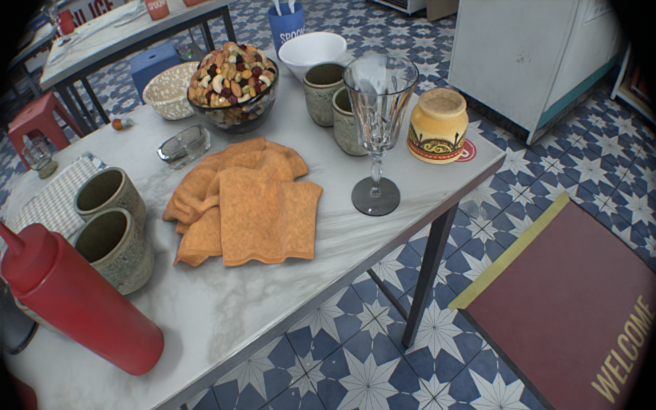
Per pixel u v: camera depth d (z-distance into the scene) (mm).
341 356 1022
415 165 451
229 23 1217
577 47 1229
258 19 3066
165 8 1063
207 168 438
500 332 1000
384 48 2344
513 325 1007
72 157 577
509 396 884
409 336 944
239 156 446
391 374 971
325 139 511
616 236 1153
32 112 1487
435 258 635
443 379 942
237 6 3454
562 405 835
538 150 1508
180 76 649
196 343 324
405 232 388
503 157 448
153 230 429
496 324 1018
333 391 960
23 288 183
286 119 558
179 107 564
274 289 354
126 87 2499
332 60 555
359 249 374
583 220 1220
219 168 458
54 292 197
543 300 1043
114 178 415
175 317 345
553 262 1125
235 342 321
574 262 1112
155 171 511
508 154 1511
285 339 1077
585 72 1478
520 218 1272
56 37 2564
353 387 960
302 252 362
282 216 393
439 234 584
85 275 224
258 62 492
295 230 369
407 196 417
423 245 1247
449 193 412
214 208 395
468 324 1036
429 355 992
